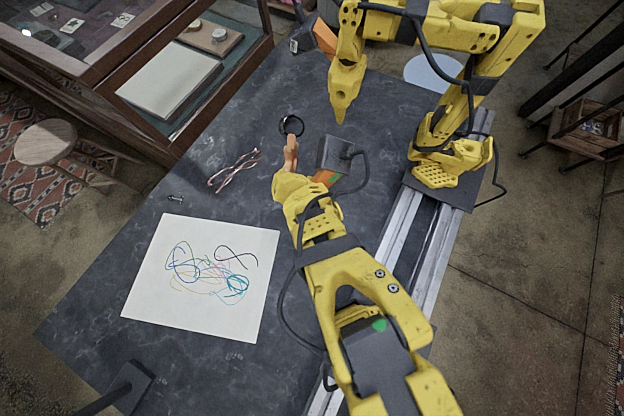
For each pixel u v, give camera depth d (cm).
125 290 38.9
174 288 38.7
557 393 91.6
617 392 90.7
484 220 118.2
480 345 98.3
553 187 123.6
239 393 33.2
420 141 32.4
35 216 126.6
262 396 33.0
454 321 101.9
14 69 64.8
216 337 35.9
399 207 38.5
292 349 35.0
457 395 92.4
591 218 116.8
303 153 47.7
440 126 27.5
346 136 48.9
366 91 53.4
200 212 43.7
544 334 99.1
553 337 98.5
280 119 51.2
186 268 39.9
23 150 92.5
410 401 9.4
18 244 121.5
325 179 25.5
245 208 43.7
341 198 43.8
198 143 49.5
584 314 101.3
